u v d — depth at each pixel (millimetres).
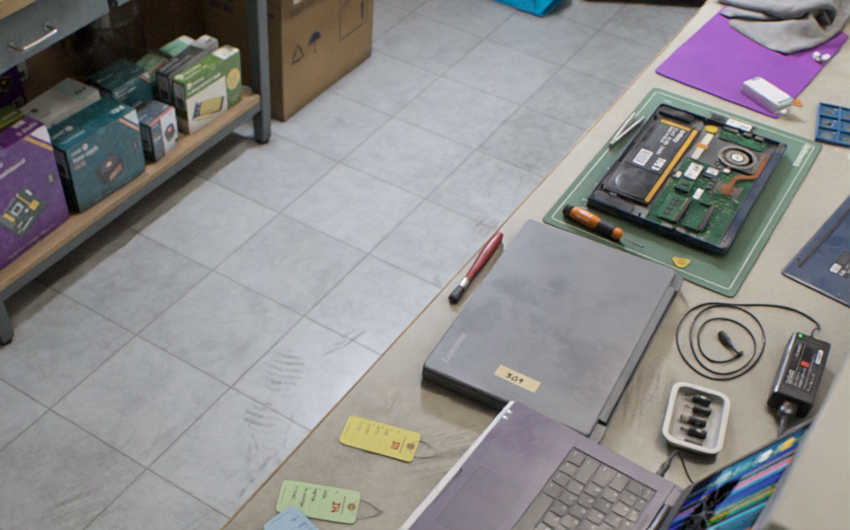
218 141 2851
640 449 1184
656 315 1301
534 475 1079
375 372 1253
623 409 1224
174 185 2713
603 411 1189
